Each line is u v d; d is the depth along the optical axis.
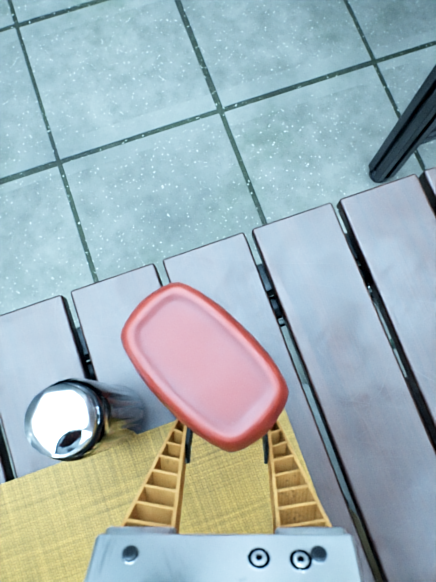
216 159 1.182
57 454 0.243
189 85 1.219
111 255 1.133
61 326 0.379
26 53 1.234
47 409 0.248
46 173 1.171
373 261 0.392
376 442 0.365
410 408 0.370
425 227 0.398
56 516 0.351
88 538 0.349
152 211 1.155
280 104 1.211
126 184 1.167
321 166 1.180
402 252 0.393
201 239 1.143
